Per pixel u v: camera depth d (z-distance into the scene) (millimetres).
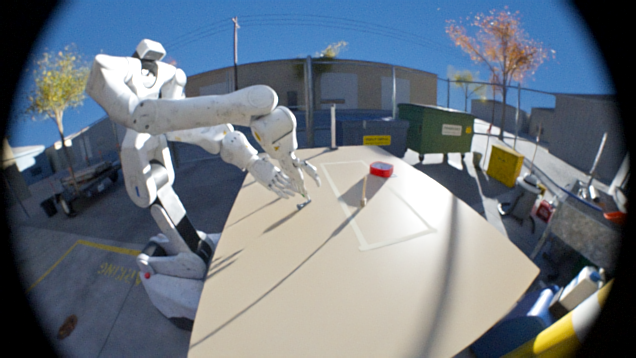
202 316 264
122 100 254
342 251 457
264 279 377
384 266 397
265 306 311
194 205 2048
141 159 463
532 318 198
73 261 672
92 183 1697
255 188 808
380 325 260
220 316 274
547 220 1019
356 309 301
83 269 675
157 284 599
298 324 277
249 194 758
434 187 744
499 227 1297
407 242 461
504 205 1621
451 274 331
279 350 224
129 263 1015
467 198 1912
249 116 420
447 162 3185
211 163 3611
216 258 426
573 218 236
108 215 1641
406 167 979
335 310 304
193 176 2973
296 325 274
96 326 349
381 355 202
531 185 1082
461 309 238
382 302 308
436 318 242
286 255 450
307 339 247
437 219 536
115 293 673
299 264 422
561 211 308
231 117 410
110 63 204
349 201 683
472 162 3165
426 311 264
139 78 374
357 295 332
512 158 1917
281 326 271
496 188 2058
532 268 226
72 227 1122
